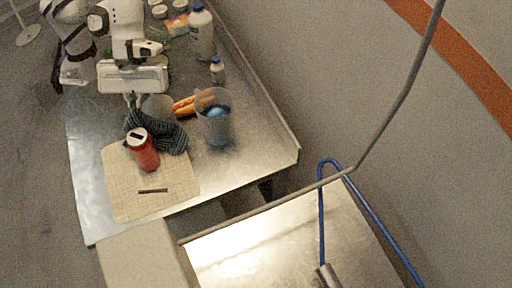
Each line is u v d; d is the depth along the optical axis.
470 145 0.460
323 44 0.793
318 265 0.657
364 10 0.590
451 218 0.557
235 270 0.655
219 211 1.655
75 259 1.726
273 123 1.135
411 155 0.625
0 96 2.439
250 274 0.650
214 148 1.094
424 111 0.544
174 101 1.199
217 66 1.176
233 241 0.687
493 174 0.426
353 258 0.661
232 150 1.089
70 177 2.011
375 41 0.600
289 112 1.207
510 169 0.389
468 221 0.511
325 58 0.812
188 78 1.255
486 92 0.392
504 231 0.426
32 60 2.654
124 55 0.805
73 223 1.845
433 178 0.579
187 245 0.683
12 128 2.240
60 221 1.848
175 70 1.280
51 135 2.191
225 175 1.043
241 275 0.650
